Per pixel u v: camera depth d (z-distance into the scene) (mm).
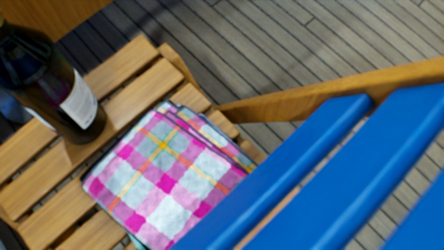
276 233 190
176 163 456
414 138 177
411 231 126
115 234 464
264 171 276
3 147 505
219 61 1069
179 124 476
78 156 502
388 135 195
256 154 505
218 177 450
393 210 912
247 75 1052
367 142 206
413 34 1116
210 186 446
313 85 362
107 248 457
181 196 441
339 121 262
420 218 128
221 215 259
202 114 521
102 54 1077
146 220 430
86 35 1103
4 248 812
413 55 1087
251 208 239
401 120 199
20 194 480
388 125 205
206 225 262
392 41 1104
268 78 1050
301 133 291
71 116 424
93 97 469
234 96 1028
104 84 544
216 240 231
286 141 299
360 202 166
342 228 161
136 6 1144
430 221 123
